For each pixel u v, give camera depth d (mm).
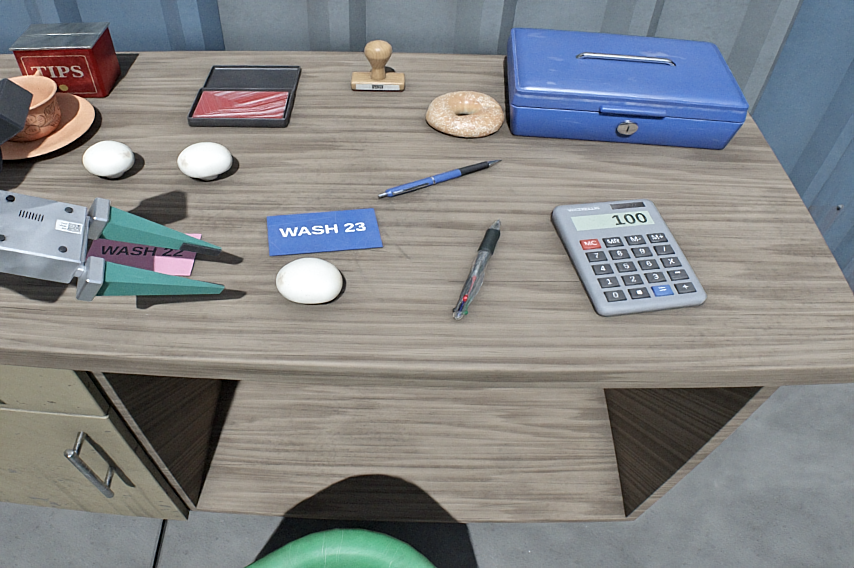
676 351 588
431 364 584
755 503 1184
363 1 953
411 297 640
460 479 1139
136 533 1171
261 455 1177
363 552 754
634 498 1044
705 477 1234
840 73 991
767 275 652
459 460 1166
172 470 976
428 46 1010
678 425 914
